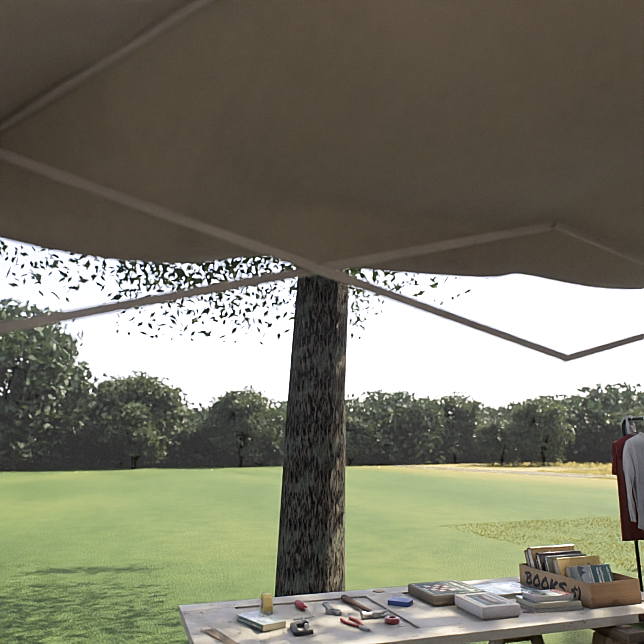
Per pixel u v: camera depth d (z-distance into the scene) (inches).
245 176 45.17
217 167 42.99
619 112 40.34
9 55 33.52
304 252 51.07
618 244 58.38
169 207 44.82
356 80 38.35
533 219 56.43
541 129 41.46
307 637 84.89
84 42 34.75
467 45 35.65
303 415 265.40
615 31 35.22
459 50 35.88
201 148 41.46
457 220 54.49
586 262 60.85
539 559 111.92
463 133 41.48
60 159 43.00
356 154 44.24
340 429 268.60
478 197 48.88
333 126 42.25
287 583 252.92
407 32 35.03
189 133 40.57
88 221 45.41
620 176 49.12
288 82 39.52
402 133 41.56
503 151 43.28
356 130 42.01
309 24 36.14
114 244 46.55
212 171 43.07
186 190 43.85
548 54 36.39
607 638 93.15
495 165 44.66
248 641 82.31
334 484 261.45
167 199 44.35
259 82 39.15
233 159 43.13
